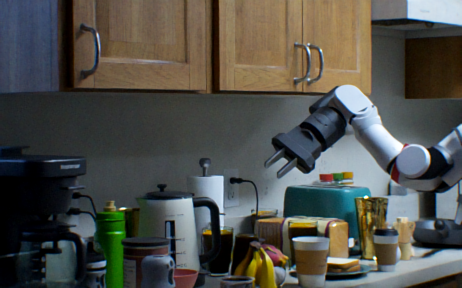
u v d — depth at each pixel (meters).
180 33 2.396
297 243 2.413
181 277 2.263
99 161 2.654
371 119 2.408
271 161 2.394
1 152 2.179
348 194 2.923
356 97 2.435
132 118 2.746
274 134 3.242
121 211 2.412
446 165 2.253
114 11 2.222
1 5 2.233
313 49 2.812
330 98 2.496
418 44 3.838
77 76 2.140
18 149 2.217
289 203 3.040
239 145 3.105
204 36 2.455
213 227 2.499
